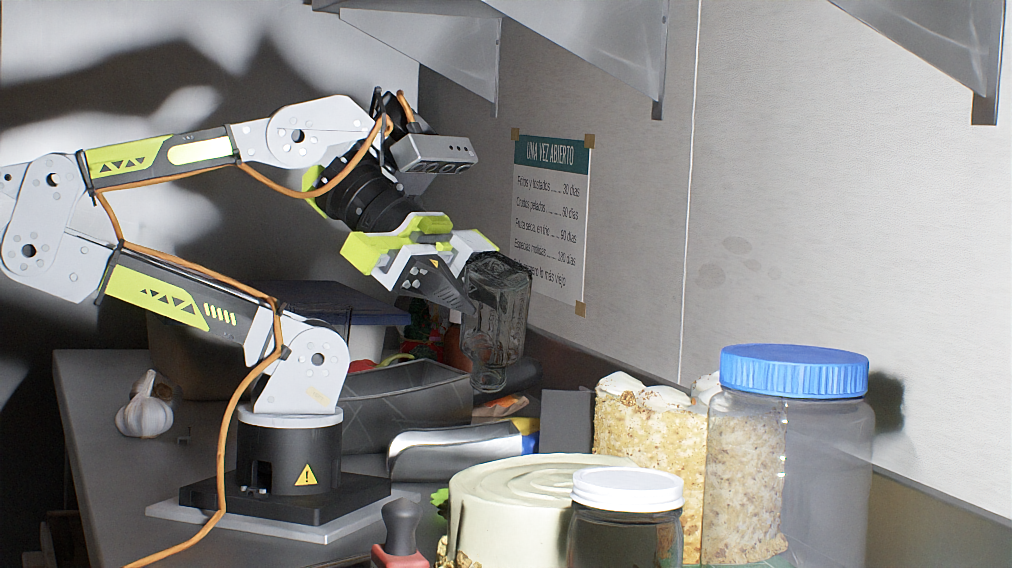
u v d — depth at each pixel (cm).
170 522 137.2
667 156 173.9
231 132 135.9
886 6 114.1
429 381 180.9
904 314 128.1
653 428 130.8
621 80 174.1
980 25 116.6
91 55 241.7
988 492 117.0
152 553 127.3
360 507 141.6
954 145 121.8
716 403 132.0
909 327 127.4
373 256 129.4
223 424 131.2
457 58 231.6
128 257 135.6
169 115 246.1
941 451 122.9
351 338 200.9
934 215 124.2
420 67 276.8
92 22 241.3
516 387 179.4
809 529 138.0
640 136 181.3
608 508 99.9
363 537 135.0
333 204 140.1
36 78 239.7
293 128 137.0
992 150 117.1
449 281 132.0
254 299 142.8
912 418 126.8
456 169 139.1
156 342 216.6
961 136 120.9
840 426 137.5
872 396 132.6
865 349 133.8
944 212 122.9
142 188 246.0
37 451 245.3
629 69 174.3
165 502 140.7
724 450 130.3
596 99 194.9
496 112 232.9
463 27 231.4
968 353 119.6
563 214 204.9
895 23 114.5
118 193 245.0
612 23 173.1
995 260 116.6
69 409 187.3
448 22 230.6
